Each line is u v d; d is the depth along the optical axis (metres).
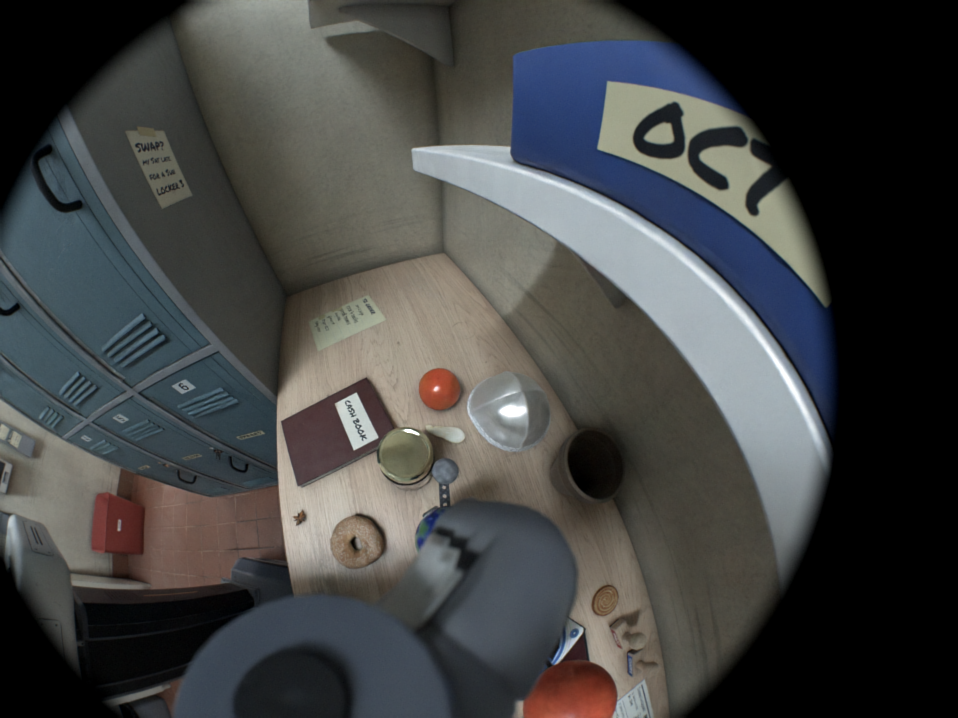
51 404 0.216
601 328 0.281
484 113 0.279
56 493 0.438
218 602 0.450
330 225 0.619
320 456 0.410
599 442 0.296
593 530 0.285
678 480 0.176
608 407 0.303
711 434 0.129
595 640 0.176
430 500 0.363
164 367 0.338
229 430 0.568
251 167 0.404
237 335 0.402
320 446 0.421
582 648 0.170
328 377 0.528
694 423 0.153
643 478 0.240
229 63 0.155
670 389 0.185
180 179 0.224
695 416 0.152
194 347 0.333
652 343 0.200
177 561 0.855
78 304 0.158
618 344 0.257
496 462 0.382
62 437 0.298
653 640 0.128
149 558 0.836
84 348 0.209
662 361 0.191
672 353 0.174
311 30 0.152
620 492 0.290
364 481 0.393
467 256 0.634
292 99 0.297
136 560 0.809
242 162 0.383
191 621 0.315
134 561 0.801
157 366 0.325
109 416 0.351
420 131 0.444
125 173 0.110
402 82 0.319
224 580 0.627
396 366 0.521
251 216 0.512
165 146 0.164
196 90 0.173
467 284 0.658
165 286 0.231
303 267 0.704
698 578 0.106
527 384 0.384
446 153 0.101
